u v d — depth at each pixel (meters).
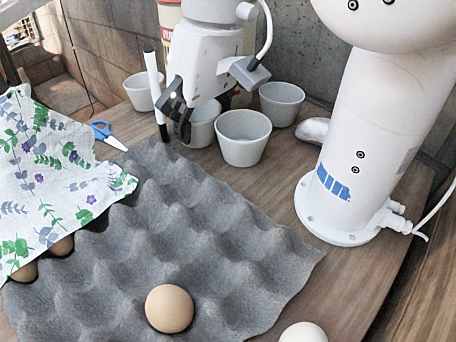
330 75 0.443
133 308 0.192
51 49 1.962
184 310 0.186
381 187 0.224
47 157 0.278
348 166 0.225
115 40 1.011
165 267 0.220
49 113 0.267
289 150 0.397
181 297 0.189
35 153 0.261
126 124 0.444
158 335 0.193
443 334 0.120
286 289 0.232
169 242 0.273
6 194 0.210
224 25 0.255
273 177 0.356
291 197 0.332
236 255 0.269
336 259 0.270
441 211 0.289
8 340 0.185
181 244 0.276
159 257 0.249
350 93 0.193
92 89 1.719
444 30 0.079
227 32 0.244
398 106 0.165
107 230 0.269
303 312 0.230
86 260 0.245
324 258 0.271
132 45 0.922
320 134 0.418
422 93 0.154
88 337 0.169
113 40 1.026
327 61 0.431
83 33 1.280
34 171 0.253
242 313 0.227
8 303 0.187
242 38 0.293
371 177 0.217
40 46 1.864
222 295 0.226
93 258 0.246
